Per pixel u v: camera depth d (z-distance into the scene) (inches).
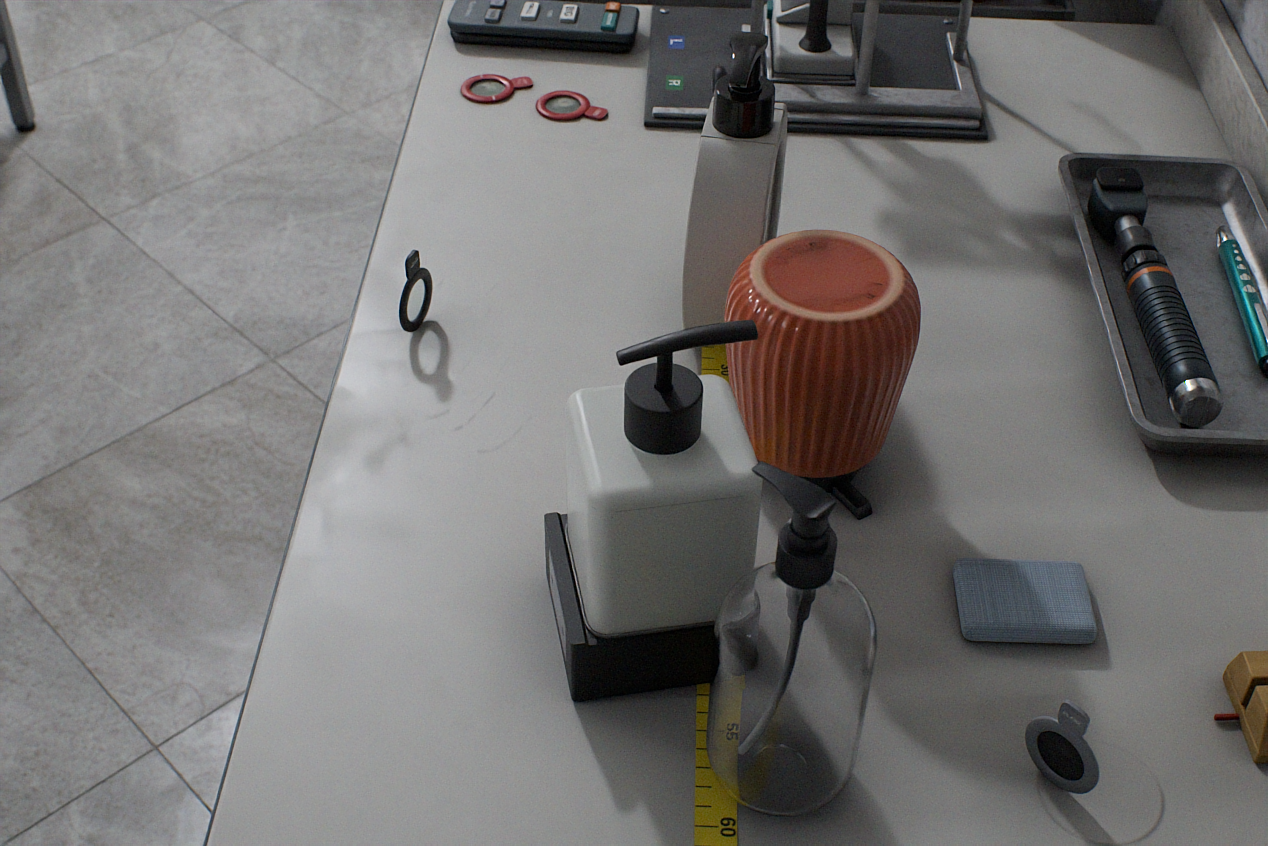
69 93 104.70
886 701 28.15
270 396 81.92
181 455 78.46
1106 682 28.52
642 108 43.31
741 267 30.11
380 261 37.83
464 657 28.76
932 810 26.42
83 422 80.16
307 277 89.64
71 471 77.47
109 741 65.34
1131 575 30.52
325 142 100.40
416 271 35.02
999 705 28.11
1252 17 42.33
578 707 27.95
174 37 110.60
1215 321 36.34
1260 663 27.47
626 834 25.99
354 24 112.26
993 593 29.48
